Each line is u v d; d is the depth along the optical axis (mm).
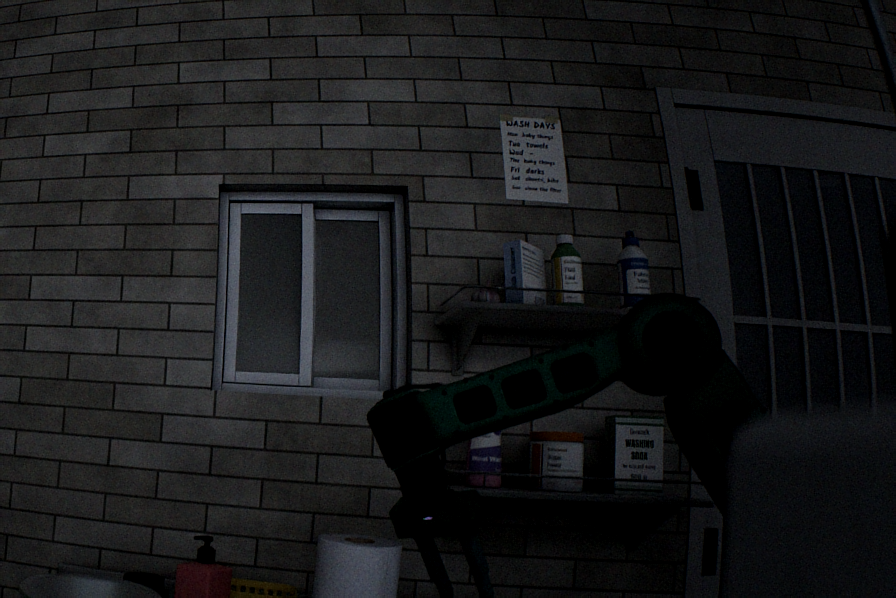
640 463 937
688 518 970
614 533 1022
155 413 1383
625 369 545
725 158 1020
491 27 1232
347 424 1244
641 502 873
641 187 1080
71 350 1468
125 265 1454
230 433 1323
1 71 1648
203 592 1059
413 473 784
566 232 1132
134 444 1389
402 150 1275
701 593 943
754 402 451
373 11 1333
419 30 1291
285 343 1374
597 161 1121
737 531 62
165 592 1176
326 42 1364
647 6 1102
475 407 654
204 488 1325
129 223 1465
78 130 1544
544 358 602
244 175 1390
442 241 1224
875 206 880
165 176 1452
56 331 1487
